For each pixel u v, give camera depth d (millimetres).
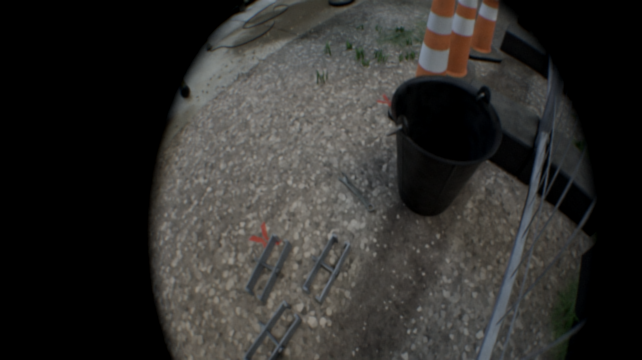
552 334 541
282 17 1438
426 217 699
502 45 1224
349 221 688
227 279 600
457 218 699
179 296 570
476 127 593
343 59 1117
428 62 708
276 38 1263
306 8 1503
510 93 1032
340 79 1028
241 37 1322
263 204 712
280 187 742
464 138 647
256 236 658
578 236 678
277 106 939
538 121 742
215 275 604
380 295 591
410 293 595
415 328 556
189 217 688
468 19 833
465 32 875
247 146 830
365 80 1025
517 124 717
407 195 658
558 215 713
